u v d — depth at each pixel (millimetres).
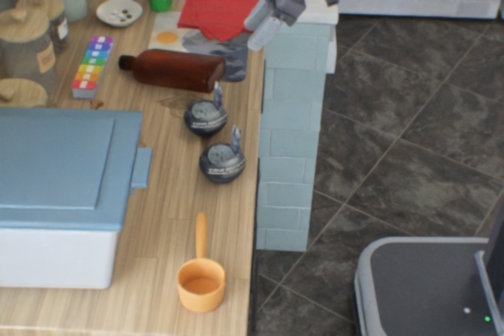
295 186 2209
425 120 2891
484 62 3169
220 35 1659
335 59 3055
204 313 1134
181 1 1771
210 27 1673
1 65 1576
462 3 3331
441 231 2481
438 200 2583
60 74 1558
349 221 2506
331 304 2261
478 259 2063
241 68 1580
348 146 2776
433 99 2985
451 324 1917
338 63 3151
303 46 1878
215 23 1685
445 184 2640
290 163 2148
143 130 1436
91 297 1153
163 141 1414
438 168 2699
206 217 1217
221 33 1664
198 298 1105
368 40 3276
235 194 1317
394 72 3111
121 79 1550
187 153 1391
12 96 1339
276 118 2039
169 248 1225
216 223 1267
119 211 1023
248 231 1255
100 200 1037
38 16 1443
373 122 2878
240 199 1308
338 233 2466
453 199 2588
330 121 2878
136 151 1118
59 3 1563
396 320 1922
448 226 2498
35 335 1123
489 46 3254
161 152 1392
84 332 1111
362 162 2715
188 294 1105
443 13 3370
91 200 1031
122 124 1154
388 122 2879
